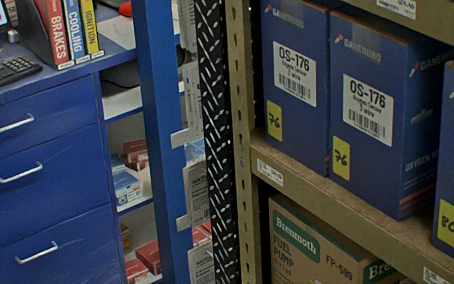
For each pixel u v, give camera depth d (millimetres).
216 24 1236
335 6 1087
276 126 1249
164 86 2767
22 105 2610
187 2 1410
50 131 2701
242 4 1175
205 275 1721
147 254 3246
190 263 1702
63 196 2820
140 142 3217
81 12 2662
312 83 1146
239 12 1185
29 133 2660
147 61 2722
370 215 1116
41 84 2619
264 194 1490
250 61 1269
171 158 2894
